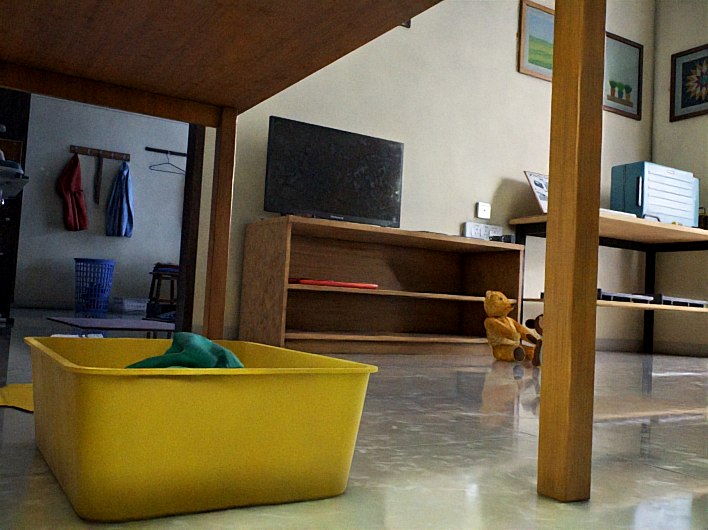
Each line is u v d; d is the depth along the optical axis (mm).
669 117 4574
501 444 1071
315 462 706
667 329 4464
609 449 1079
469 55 3827
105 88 1675
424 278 3590
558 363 775
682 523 702
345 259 3340
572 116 786
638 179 3842
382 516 671
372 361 2535
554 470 768
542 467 783
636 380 2346
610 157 4441
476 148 3838
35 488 701
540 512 714
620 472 921
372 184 3284
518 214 3996
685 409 1631
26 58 1531
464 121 3796
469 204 3801
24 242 6739
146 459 615
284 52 1407
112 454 599
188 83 1647
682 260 4412
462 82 3795
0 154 3585
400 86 3572
